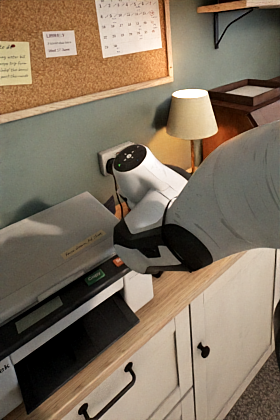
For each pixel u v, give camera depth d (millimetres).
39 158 903
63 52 877
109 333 581
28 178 893
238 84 1472
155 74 1121
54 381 509
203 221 282
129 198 542
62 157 952
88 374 564
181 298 704
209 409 912
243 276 895
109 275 613
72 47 892
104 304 644
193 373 801
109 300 652
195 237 290
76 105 950
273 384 1115
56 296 575
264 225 214
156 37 1091
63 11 857
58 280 590
